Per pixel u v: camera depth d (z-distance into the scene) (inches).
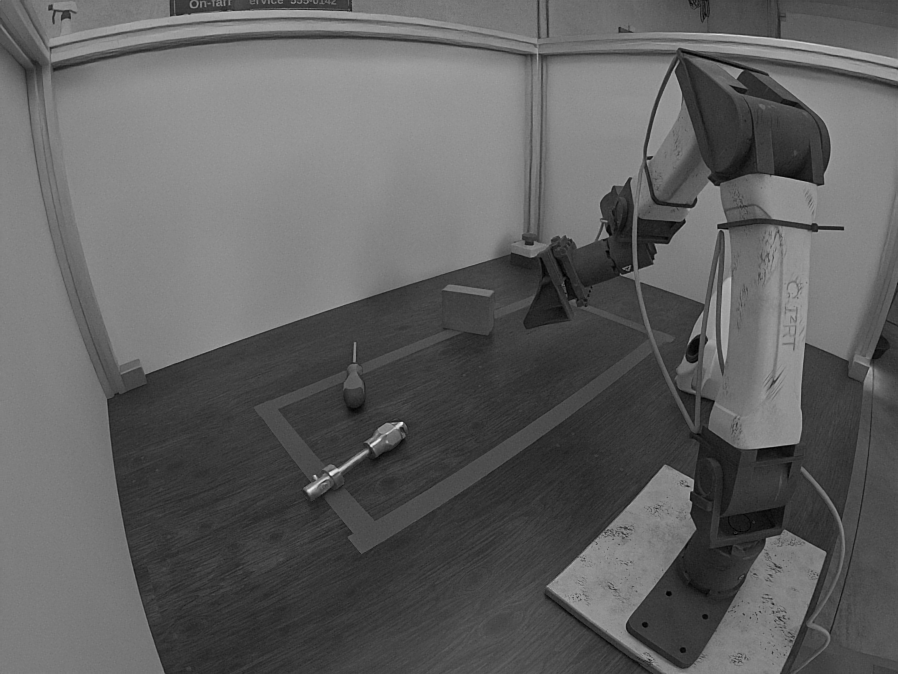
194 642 11.69
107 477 16.78
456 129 37.47
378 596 14.09
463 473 19.62
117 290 24.34
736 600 11.95
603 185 39.99
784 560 12.88
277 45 25.08
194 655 11.25
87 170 20.42
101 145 20.45
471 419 23.11
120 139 21.12
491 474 19.51
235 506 17.62
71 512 10.15
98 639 7.39
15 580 5.17
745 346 11.00
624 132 36.13
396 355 29.18
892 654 26.17
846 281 24.85
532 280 40.84
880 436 59.43
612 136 37.23
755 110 9.08
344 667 11.59
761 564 13.01
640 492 17.29
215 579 14.19
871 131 19.58
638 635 11.39
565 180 43.20
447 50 33.58
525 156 44.15
